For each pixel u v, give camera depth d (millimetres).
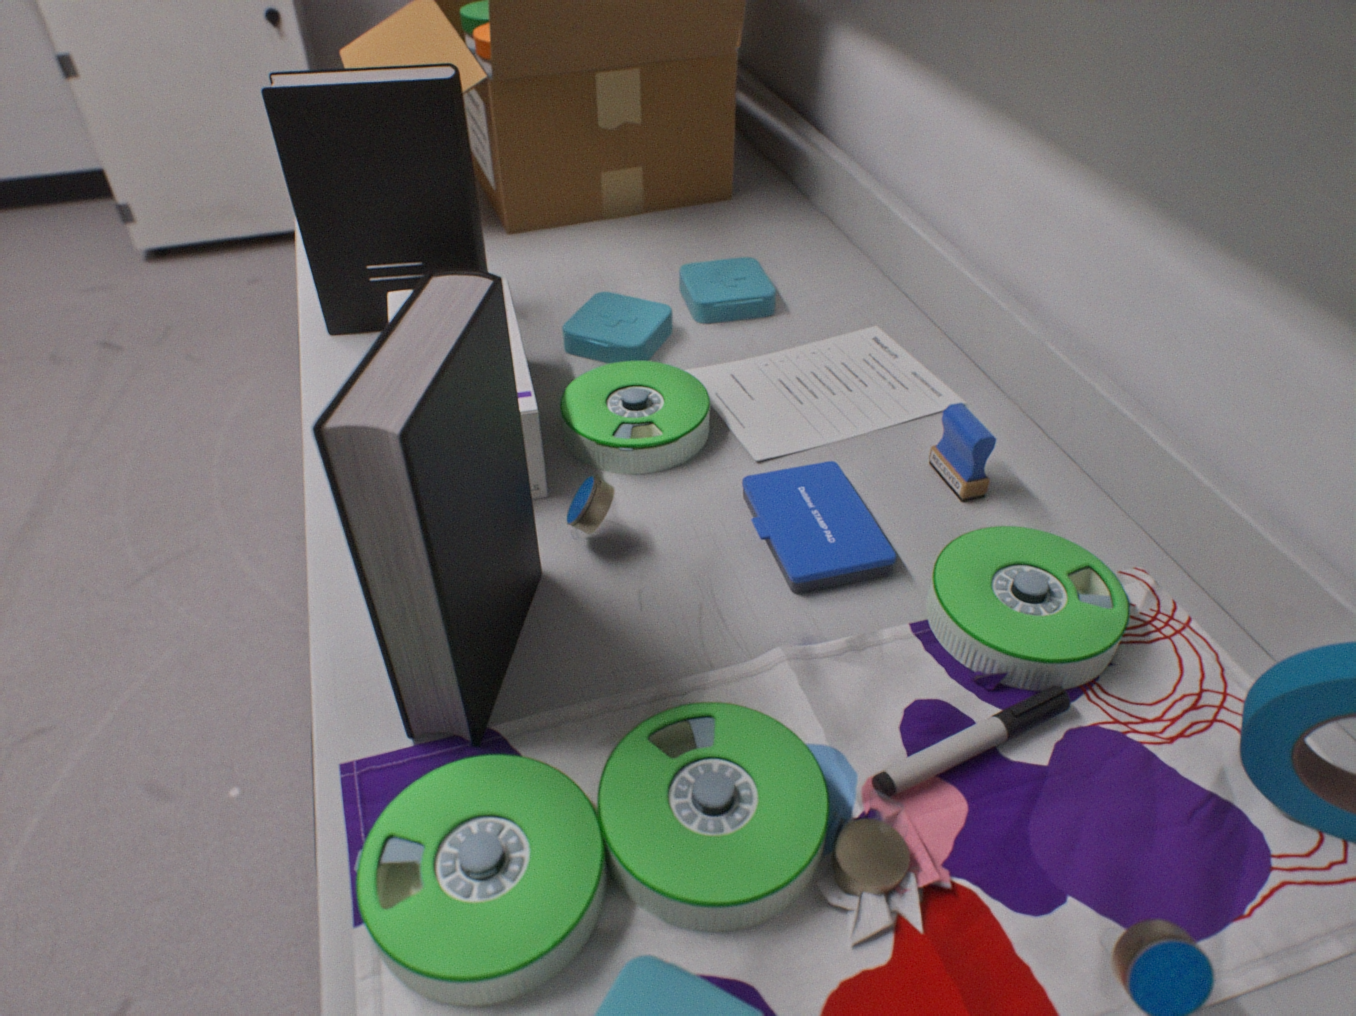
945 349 884
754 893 460
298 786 1577
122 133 2713
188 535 2036
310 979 1344
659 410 763
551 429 792
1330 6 517
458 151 813
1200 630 624
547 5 907
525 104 986
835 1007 448
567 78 984
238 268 2948
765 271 1000
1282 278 578
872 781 530
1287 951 467
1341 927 476
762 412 807
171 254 3020
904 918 478
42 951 1374
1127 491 703
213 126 2770
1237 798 531
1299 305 571
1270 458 613
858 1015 445
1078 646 575
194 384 2468
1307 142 545
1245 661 605
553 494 730
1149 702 580
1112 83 678
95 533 2041
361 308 891
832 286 975
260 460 2229
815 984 456
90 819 1532
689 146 1076
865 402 819
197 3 2574
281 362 2545
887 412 808
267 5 2624
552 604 644
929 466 754
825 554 653
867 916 474
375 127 790
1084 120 712
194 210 2897
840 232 1069
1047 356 761
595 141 1035
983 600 604
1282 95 554
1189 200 634
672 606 642
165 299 2803
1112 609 598
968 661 597
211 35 2629
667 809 494
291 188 811
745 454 766
